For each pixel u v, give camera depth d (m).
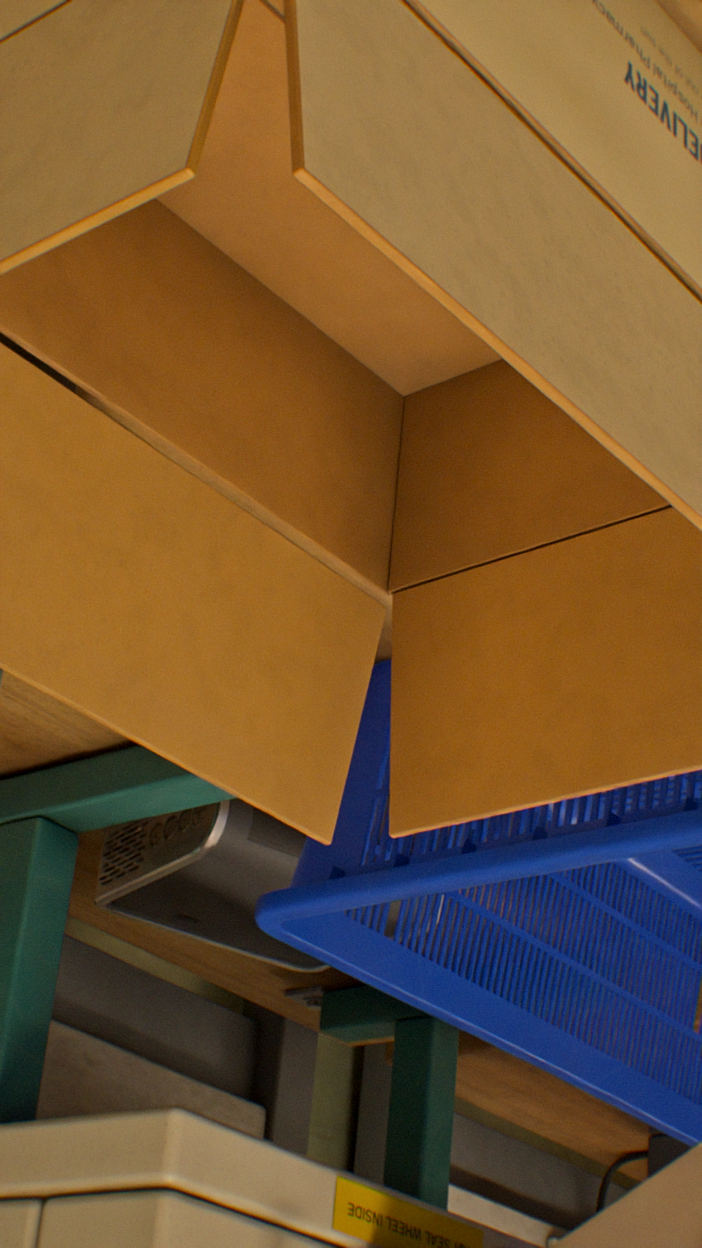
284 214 0.623
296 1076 1.368
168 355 0.608
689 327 0.497
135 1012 1.286
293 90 0.372
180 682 0.593
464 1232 0.984
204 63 0.383
